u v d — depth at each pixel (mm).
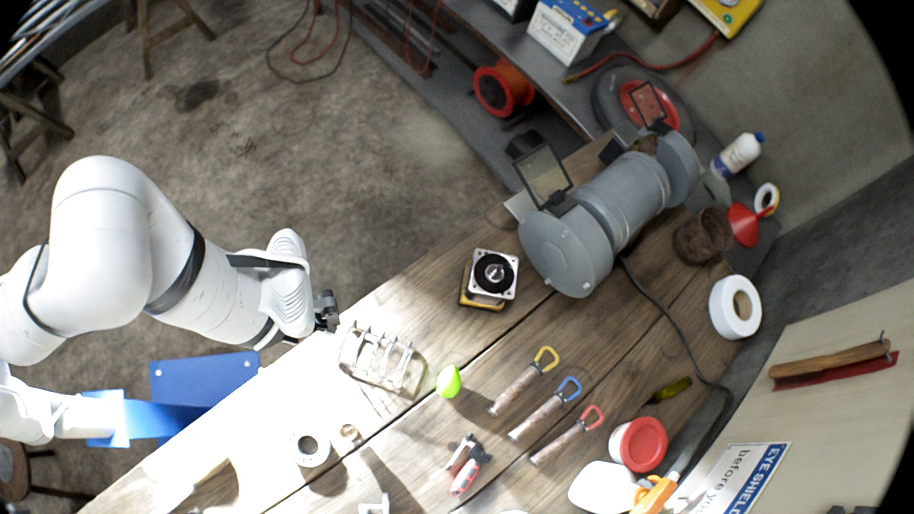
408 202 1905
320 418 765
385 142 1979
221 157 1848
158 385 1509
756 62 1001
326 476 735
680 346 909
